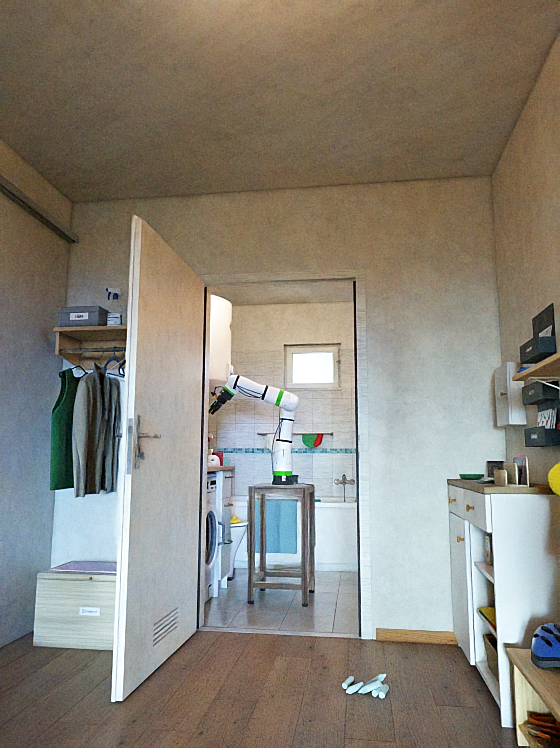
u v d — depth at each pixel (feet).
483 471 9.882
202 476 10.668
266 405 18.992
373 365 10.426
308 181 10.869
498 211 10.126
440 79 7.938
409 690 7.599
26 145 9.661
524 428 8.765
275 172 10.533
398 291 10.555
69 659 8.715
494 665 7.372
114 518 10.731
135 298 7.927
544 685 5.330
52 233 11.033
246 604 12.060
